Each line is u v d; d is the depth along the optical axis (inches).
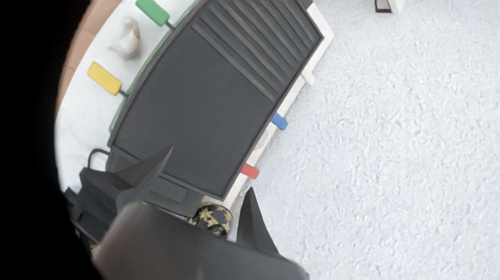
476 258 8.98
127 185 3.59
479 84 13.88
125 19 8.41
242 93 13.90
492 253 8.40
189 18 9.67
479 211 10.41
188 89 11.21
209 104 12.45
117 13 8.81
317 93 22.43
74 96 8.04
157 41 11.88
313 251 15.22
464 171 12.24
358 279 12.58
